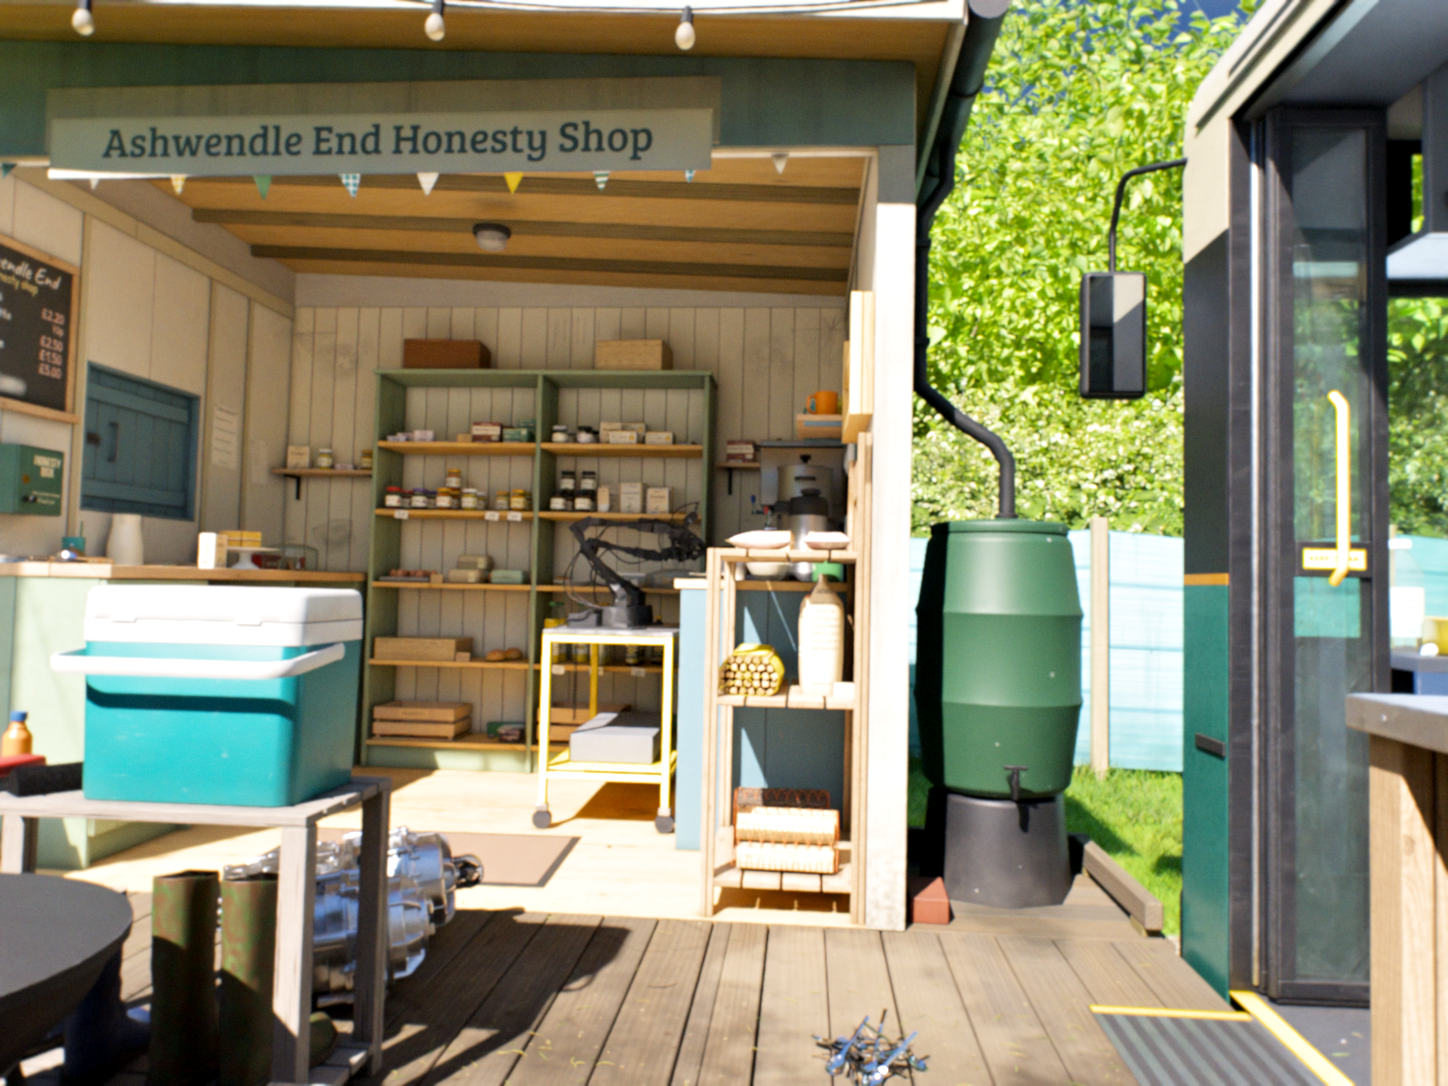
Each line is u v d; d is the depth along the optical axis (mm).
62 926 1210
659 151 2744
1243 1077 1847
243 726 1586
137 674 1540
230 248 4583
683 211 3945
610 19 2614
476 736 4845
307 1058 1545
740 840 2846
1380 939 852
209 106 2857
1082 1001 2190
